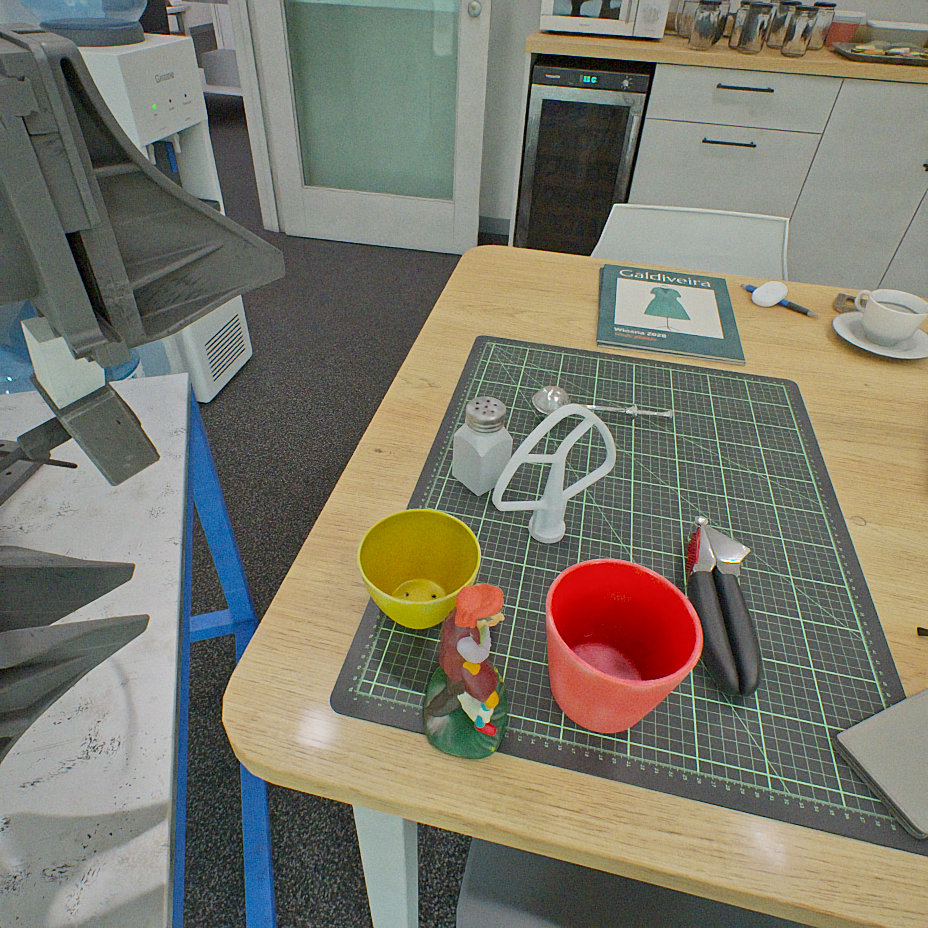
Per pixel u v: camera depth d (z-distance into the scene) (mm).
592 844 420
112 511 655
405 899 733
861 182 2229
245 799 927
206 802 1112
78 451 725
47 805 439
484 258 1152
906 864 418
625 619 505
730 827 431
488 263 1135
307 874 1034
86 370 245
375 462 707
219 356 1992
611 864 421
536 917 620
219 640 1361
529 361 880
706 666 523
